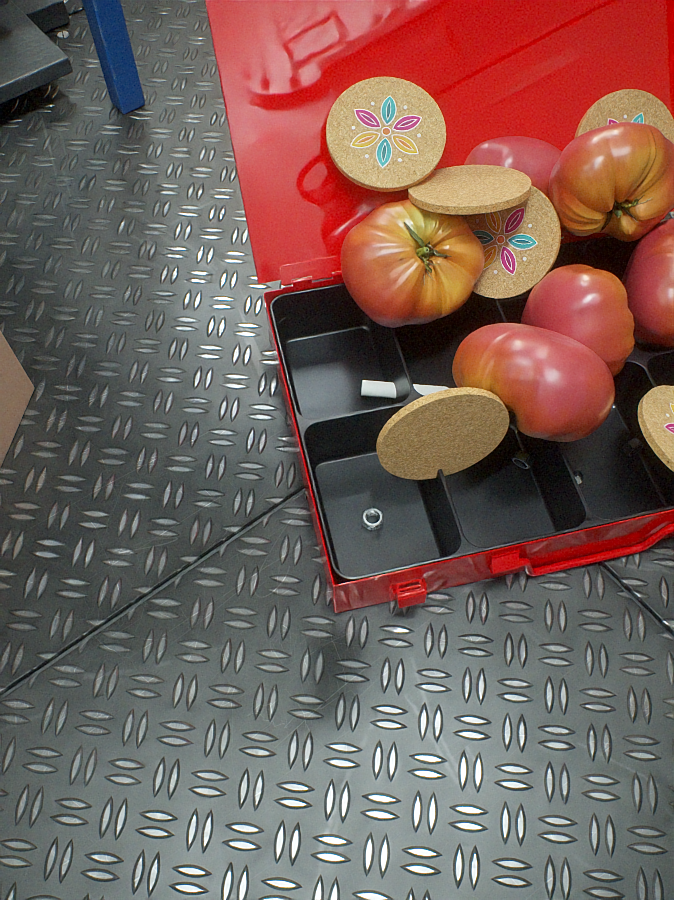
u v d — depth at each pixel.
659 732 0.531
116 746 0.529
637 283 0.611
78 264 0.749
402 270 0.582
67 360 0.692
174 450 0.645
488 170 0.622
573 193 0.584
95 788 0.515
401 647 0.562
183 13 0.959
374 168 0.601
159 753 0.526
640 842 0.497
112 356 0.694
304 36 0.601
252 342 0.700
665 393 0.593
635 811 0.506
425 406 0.505
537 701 0.542
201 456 0.642
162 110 0.864
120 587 0.585
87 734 0.533
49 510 0.618
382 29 0.609
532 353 0.511
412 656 0.559
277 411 0.663
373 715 0.538
